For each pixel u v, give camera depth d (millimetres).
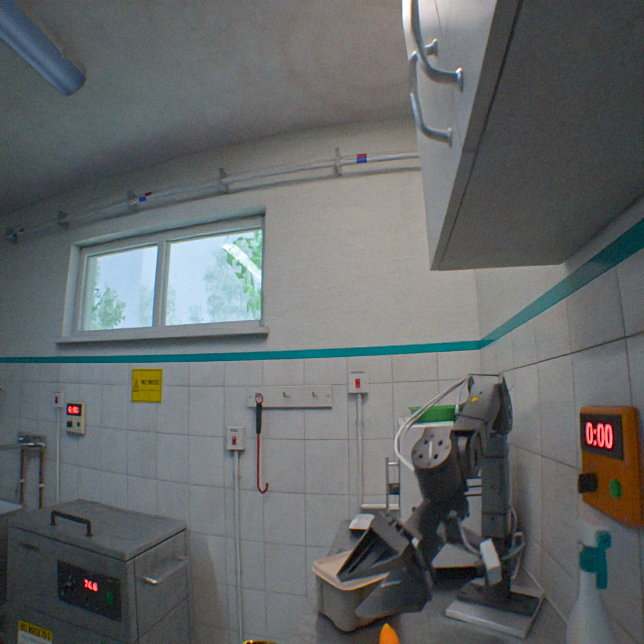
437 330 1564
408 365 1559
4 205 2220
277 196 1815
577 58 240
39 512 1326
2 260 2237
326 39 1316
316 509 1540
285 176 1824
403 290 1620
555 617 646
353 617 706
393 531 449
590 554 416
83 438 1837
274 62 1419
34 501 1854
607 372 537
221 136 1857
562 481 704
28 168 1873
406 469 967
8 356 2078
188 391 1743
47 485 1849
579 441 635
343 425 1575
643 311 436
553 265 764
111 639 1052
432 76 344
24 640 1120
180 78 1450
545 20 215
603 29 214
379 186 1717
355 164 1759
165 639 1220
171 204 1945
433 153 587
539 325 848
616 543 488
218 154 1932
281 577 1520
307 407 1617
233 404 1687
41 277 2104
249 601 1528
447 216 525
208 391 1722
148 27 1183
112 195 2060
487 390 704
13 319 2116
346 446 1558
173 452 1712
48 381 1952
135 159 1964
